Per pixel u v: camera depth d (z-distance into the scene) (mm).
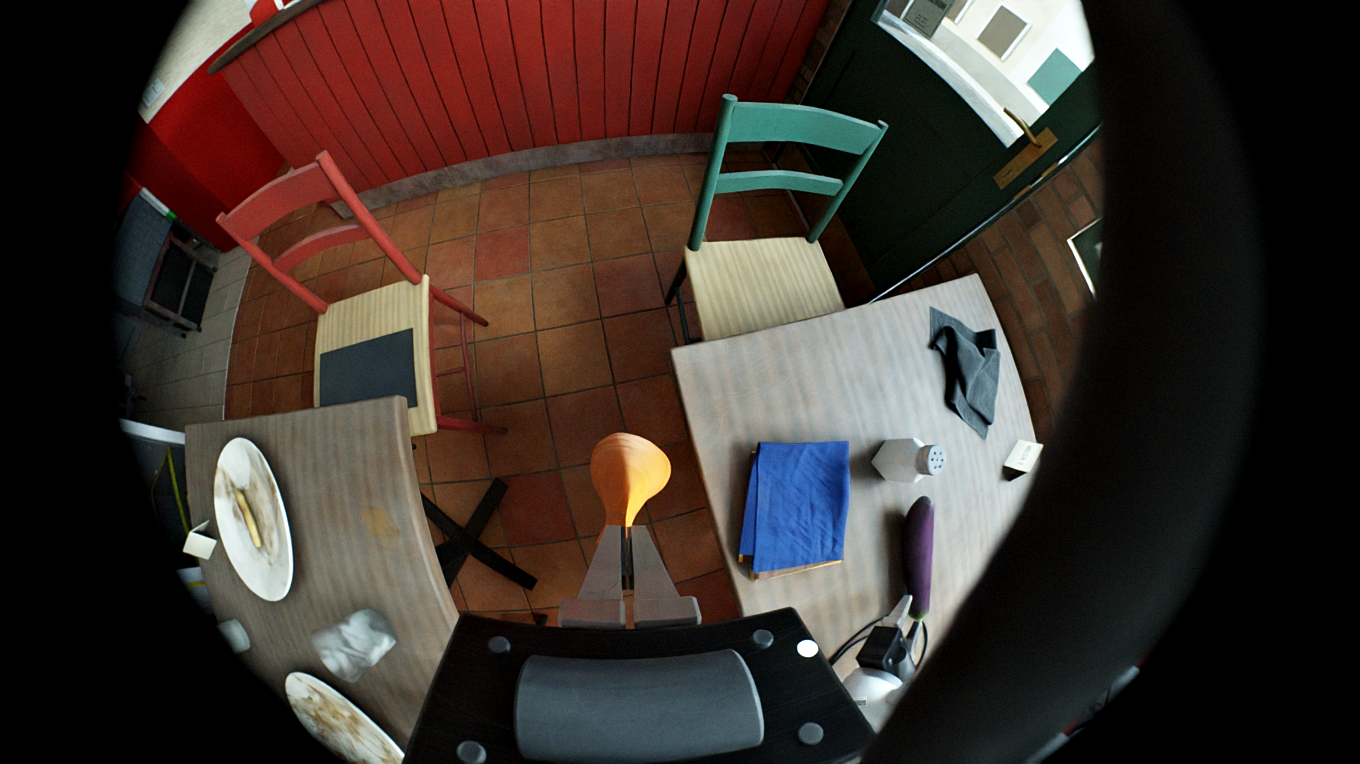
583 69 996
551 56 900
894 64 794
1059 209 446
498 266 1156
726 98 456
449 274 1098
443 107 894
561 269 1203
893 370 432
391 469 252
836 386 406
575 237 1272
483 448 879
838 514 311
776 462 333
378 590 173
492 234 1207
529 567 740
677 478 969
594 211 1341
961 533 330
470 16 641
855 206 1201
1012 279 613
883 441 382
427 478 779
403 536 221
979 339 490
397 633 151
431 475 790
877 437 384
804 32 1026
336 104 615
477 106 963
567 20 793
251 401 581
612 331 1141
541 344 1070
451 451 844
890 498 348
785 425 372
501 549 745
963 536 328
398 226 1129
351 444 245
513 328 1072
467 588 644
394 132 868
